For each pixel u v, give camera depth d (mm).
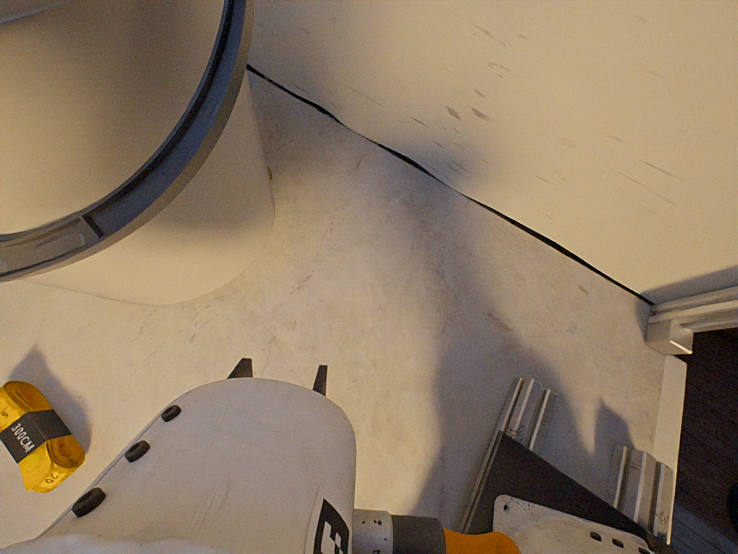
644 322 329
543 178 298
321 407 88
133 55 96
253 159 207
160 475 59
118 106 101
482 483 213
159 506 53
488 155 306
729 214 232
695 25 168
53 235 114
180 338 257
